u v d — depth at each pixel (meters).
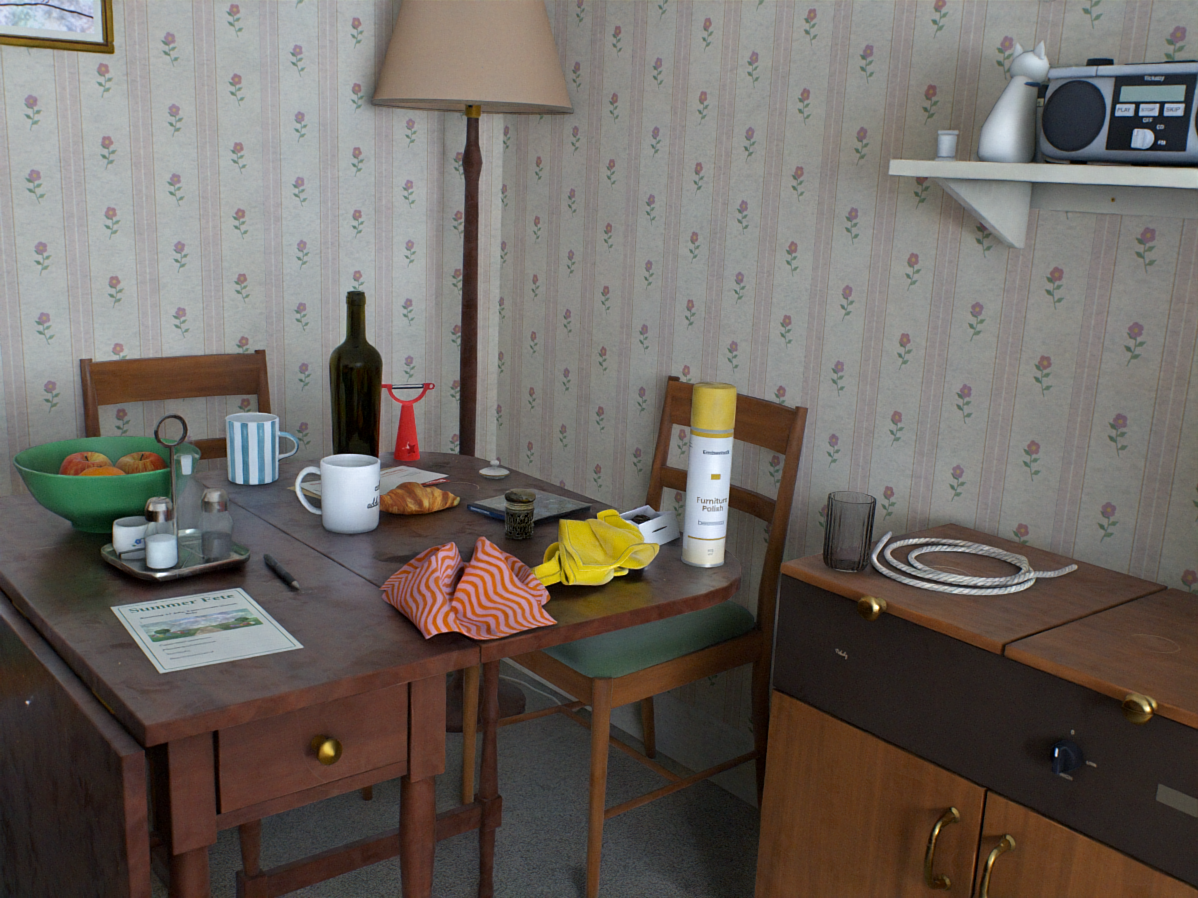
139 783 1.125
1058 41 1.813
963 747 1.537
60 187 2.355
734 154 2.350
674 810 2.487
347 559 1.600
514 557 1.584
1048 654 1.442
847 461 2.223
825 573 1.700
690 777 2.254
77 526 1.673
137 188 2.442
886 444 2.150
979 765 1.521
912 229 2.053
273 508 1.814
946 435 2.050
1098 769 1.395
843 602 1.663
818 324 2.238
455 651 1.317
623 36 2.555
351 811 2.431
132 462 1.692
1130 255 1.767
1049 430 1.901
